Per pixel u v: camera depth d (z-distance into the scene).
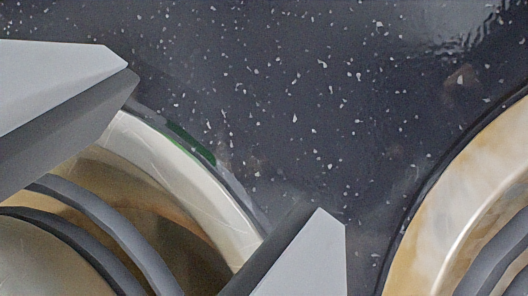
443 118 0.290
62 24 0.381
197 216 0.340
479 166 0.278
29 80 0.090
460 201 0.282
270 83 0.325
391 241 0.300
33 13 0.391
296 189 0.321
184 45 0.346
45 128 0.093
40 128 0.093
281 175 0.324
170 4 0.349
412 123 0.295
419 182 0.295
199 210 0.339
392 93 0.299
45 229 0.367
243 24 0.331
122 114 0.360
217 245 0.336
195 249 0.398
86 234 0.360
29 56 0.095
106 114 0.107
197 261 0.399
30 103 0.090
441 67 0.289
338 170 0.311
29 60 0.094
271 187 0.327
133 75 0.109
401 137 0.298
